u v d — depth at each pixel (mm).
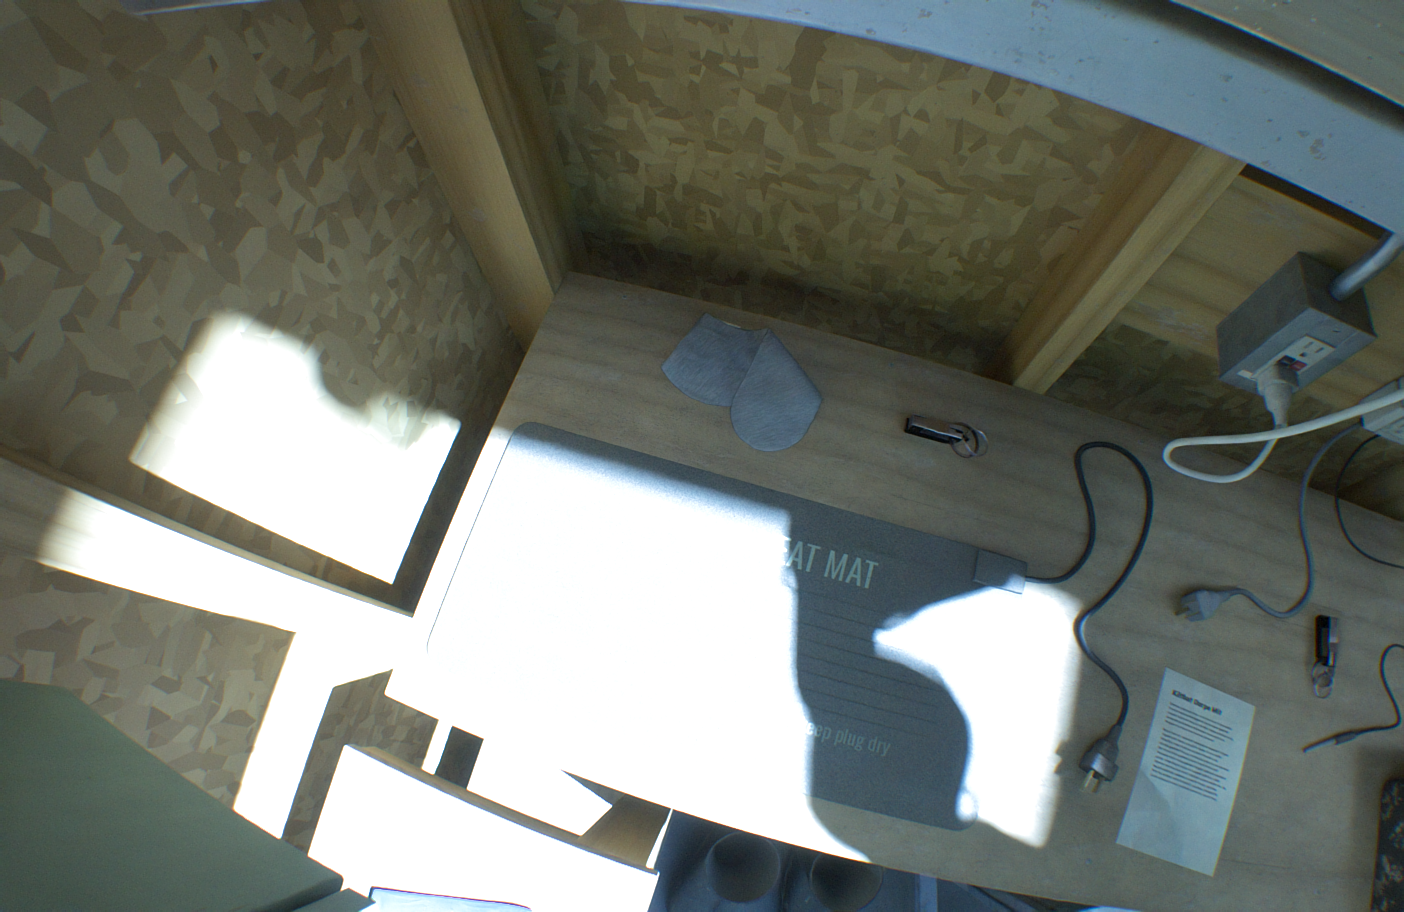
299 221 414
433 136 503
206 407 378
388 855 460
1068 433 625
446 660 557
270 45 329
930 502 603
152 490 346
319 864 200
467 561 592
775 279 763
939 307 709
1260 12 63
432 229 582
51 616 281
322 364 487
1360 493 656
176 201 307
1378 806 452
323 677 584
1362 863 433
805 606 568
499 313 770
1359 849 439
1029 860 476
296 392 465
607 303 697
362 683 661
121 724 341
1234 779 483
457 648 561
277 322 424
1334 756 479
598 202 725
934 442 625
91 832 139
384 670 705
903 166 544
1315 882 434
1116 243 443
